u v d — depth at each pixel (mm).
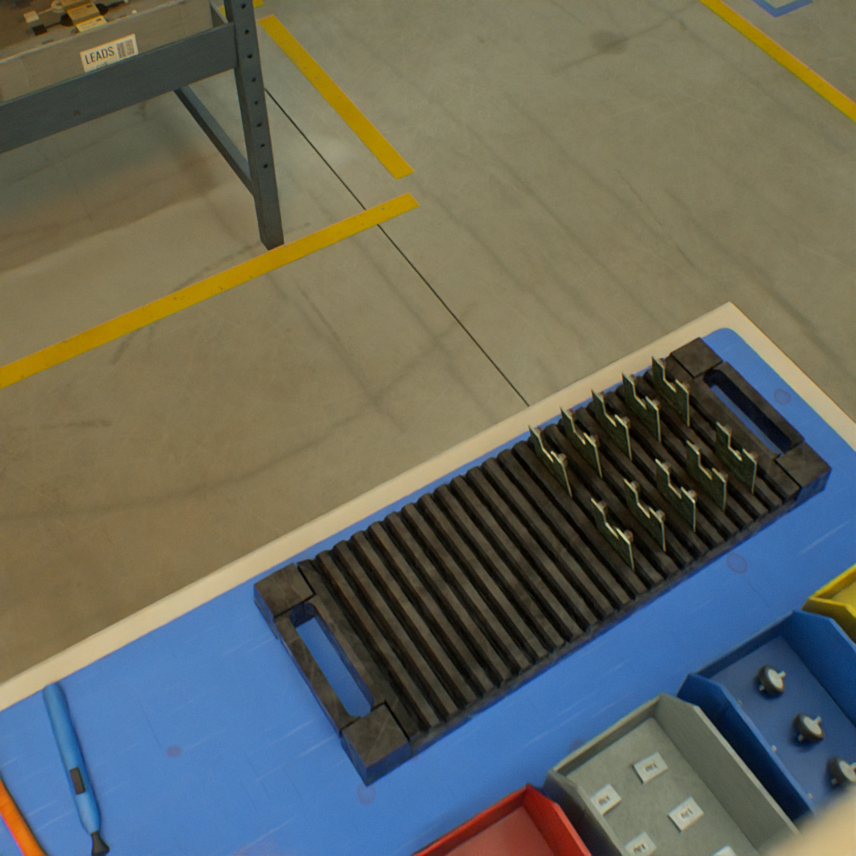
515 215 2381
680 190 2432
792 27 2794
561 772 775
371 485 1974
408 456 2012
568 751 808
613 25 2789
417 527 887
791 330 2196
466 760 804
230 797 787
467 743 811
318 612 841
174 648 854
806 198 2421
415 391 2099
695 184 2444
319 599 842
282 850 766
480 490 910
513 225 2363
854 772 788
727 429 878
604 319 2209
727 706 761
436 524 890
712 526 889
